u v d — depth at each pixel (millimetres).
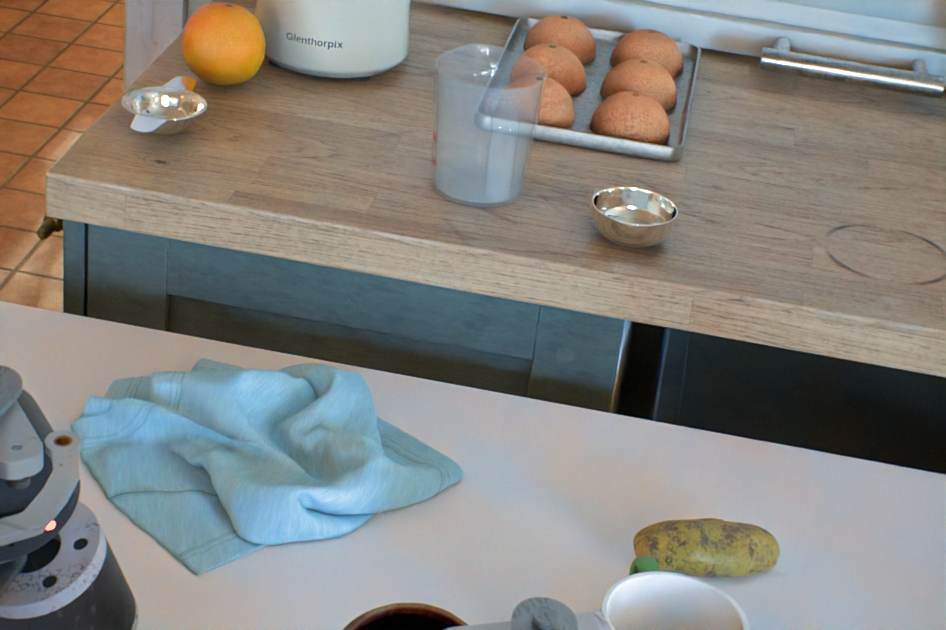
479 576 1217
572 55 1719
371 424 1325
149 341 1440
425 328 1502
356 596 1184
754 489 1347
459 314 1490
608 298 1414
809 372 1726
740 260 1447
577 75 1711
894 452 1615
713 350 1744
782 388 1694
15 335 1426
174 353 1428
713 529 1236
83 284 1541
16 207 3384
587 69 1778
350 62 1668
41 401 1347
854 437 1630
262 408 1335
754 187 1577
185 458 1288
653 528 1237
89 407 1312
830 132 1709
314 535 1224
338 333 1528
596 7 1857
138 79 1640
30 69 3972
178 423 1298
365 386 1379
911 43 1835
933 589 1260
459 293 1481
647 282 1402
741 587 1238
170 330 1556
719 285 1404
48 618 708
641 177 1570
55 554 728
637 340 2131
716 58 1854
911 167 1656
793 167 1626
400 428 1368
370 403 1346
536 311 1476
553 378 1502
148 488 1261
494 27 1864
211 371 1349
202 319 1545
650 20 1853
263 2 1679
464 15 1886
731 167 1610
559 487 1321
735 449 1393
